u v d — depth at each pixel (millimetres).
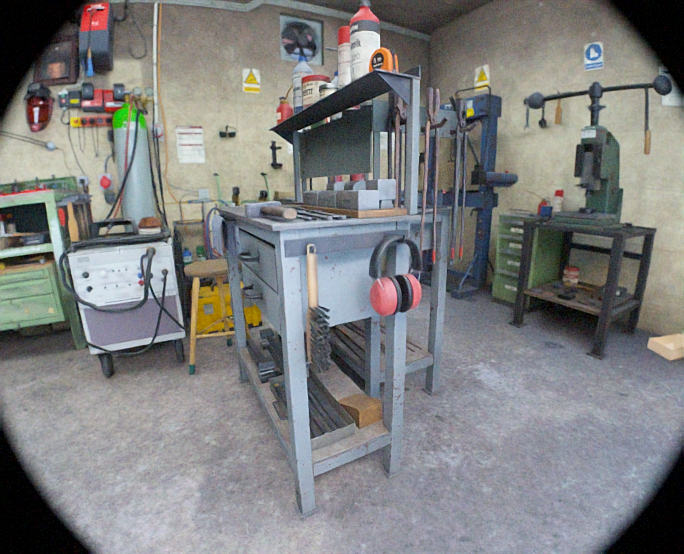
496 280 2626
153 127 2255
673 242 1822
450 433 1252
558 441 1163
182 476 1046
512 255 2465
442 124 1031
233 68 2576
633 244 2053
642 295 1922
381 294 785
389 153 1044
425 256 3412
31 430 1170
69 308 1854
